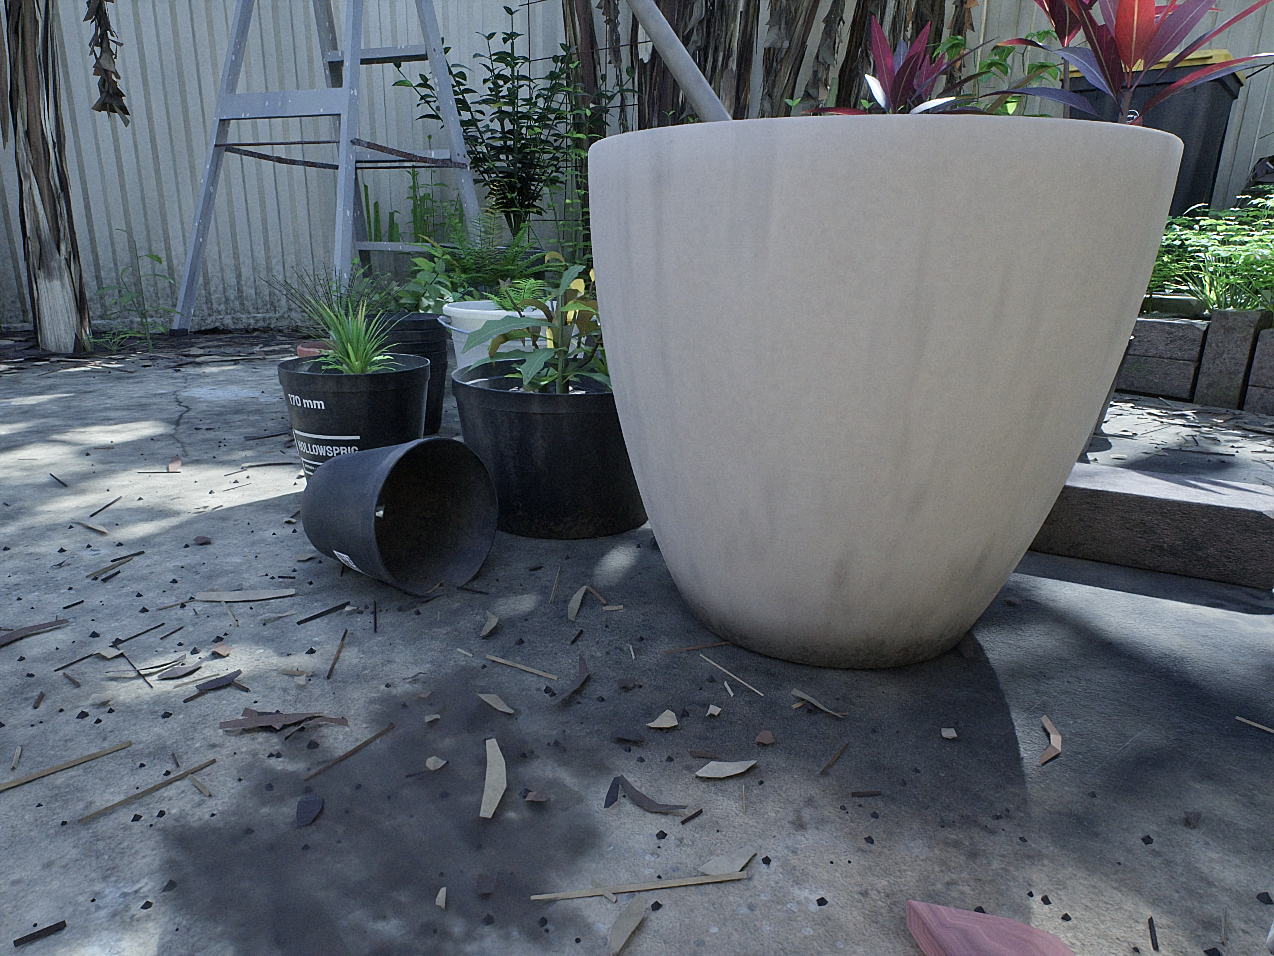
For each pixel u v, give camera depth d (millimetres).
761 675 601
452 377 875
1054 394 496
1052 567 812
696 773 484
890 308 455
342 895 394
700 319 504
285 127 2946
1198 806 468
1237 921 389
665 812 455
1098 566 817
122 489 1002
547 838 432
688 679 593
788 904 394
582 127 3372
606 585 751
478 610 696
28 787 466
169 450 1183
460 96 3301
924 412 480
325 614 684
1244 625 695
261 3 2819
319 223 3104
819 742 522
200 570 768
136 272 2764
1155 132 460
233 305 2987
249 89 2850
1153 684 598
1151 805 468
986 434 492
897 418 482
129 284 2773
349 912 384
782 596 572
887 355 466
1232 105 3763
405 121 3190
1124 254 478
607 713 549
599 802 462
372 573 708
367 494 672
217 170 2447
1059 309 467
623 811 456
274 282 3032
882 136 427
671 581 763
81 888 396
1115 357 525
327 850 421
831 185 441
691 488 569
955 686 591
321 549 758
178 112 2745
